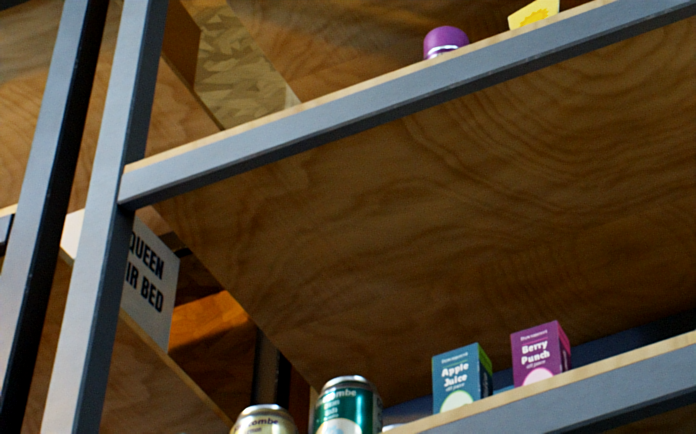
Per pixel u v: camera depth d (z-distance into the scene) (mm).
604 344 2106
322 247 1941
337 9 2299
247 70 3014
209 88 3016
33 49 2286
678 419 1461
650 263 2031
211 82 3027
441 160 1866
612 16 1714
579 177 1912
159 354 2040
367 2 2296
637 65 1801
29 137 2395
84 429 1590
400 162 1861
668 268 2041
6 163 2424
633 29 1702
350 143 1831
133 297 2231
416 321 2053
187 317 2618
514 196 1921
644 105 1844
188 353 2562
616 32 1703
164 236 2554
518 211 1939
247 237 1914
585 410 1378
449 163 1871
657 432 1470
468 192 1907
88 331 1661
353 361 2091
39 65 2306
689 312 2093
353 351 2078
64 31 2056
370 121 1748
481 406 1425
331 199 1888
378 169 1864
